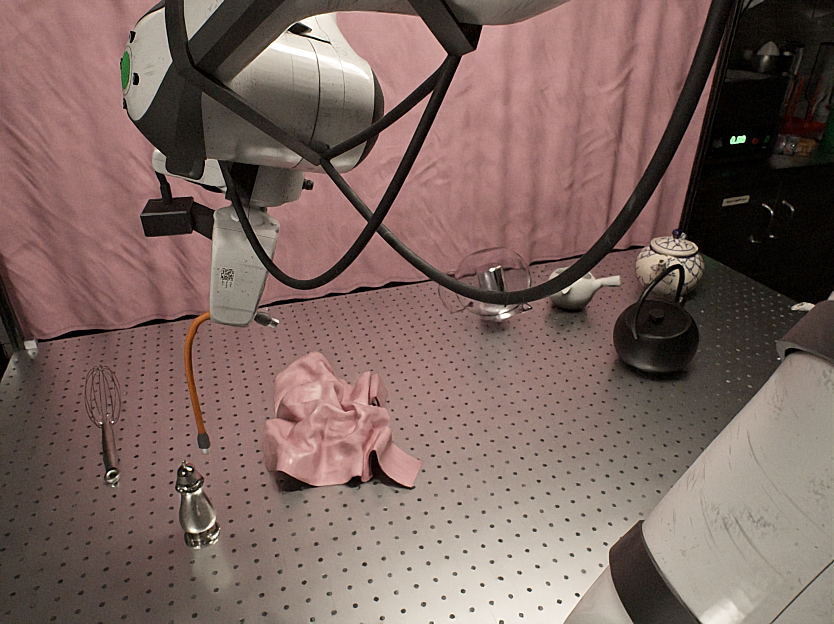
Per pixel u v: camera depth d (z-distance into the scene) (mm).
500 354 1155
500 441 935
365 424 886
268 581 714
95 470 875
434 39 1191
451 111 1269
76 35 985
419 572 726
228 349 1166
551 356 1149
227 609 682
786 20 2364
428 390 1051
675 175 1570
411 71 1204
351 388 1048
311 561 739
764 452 232
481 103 1292
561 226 1508
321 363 1021
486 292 309
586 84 1360
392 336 1213
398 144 1263
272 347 1173
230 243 498
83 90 1027
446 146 1304
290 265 1312
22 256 1116
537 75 1301
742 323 1265
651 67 1385
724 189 1834
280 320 1267
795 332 220
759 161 1963
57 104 1023
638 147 1478
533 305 1332
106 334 1214
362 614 677
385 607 685
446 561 740
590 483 857
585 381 1077
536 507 817
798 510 215
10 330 1135
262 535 773
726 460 250
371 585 710
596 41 1319
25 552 749
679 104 205
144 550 752
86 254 1145
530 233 1484
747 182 1858
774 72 2028
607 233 240
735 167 1897
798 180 1986
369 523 791
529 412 998
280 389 1014
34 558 741
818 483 210
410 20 1158
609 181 1492
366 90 427
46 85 1005
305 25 426
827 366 210
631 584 250
